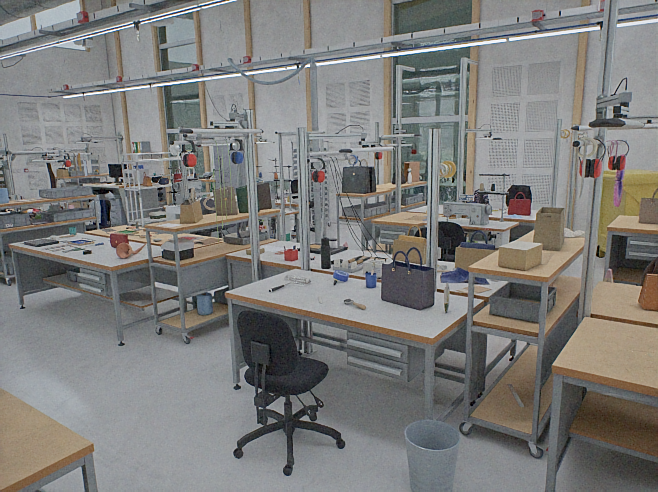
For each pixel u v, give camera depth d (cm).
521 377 364.8
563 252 326.0
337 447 310.8
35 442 155.1
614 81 778.7
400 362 294.5
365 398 368.7
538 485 273.0
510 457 297.3
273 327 272.7
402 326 296.3
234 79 1235.4
